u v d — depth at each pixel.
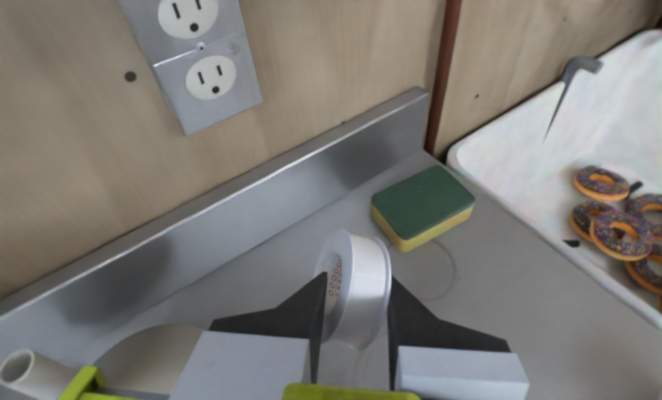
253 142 0.349
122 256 0.311
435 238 0.396
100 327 0.348
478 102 0.540
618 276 0.704
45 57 0.216
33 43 0.209
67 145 0.254
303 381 0.113
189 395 0.105
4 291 0.294
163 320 0.363
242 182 0.351
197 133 0.308
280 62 0.312
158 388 0.262
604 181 0.823
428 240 0.393
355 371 0.317
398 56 0.387
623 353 0.305
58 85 0.229
